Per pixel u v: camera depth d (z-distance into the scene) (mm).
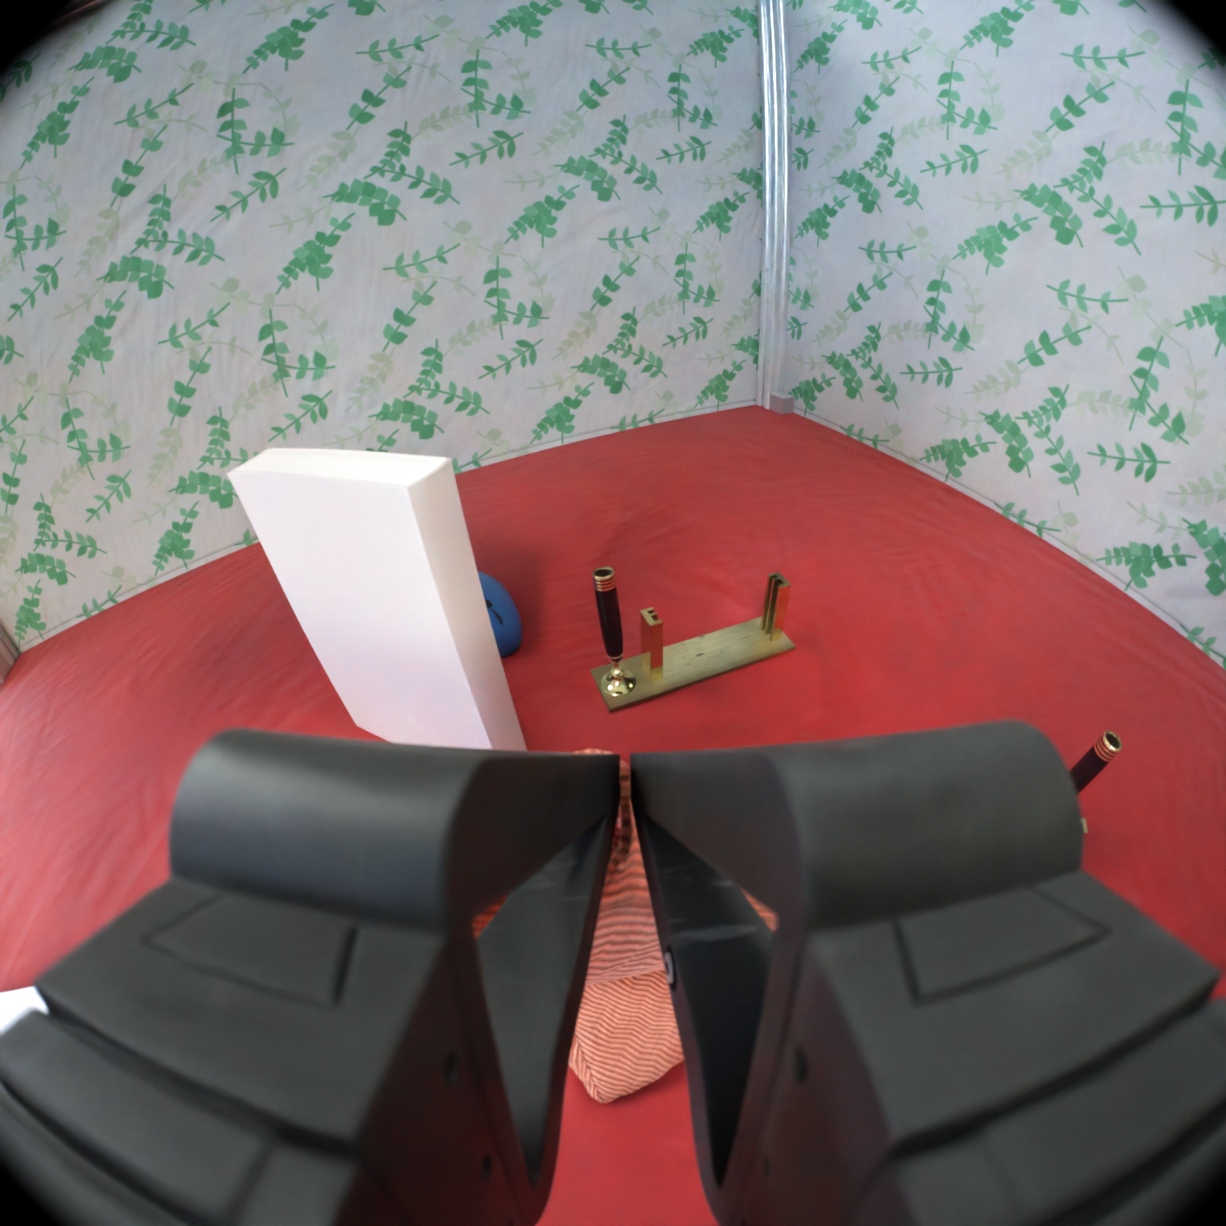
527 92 390
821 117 456
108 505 415
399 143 374
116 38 134
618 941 96
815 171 514
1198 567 306
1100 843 216
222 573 497
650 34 383
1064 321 351
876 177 448
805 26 377
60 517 383
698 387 727
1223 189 141
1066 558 440
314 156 341
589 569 452
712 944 55
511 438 642
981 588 407
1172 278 231
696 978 50
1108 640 343
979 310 431
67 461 361
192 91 228
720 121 490
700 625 389
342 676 286
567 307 574
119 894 213
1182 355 256
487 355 565
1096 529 405
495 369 580
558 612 409
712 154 518
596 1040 174
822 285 605
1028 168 295
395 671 248
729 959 53
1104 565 407
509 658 372
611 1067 165
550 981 50
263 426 480
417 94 346
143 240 296
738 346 716
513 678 357
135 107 203
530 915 60
